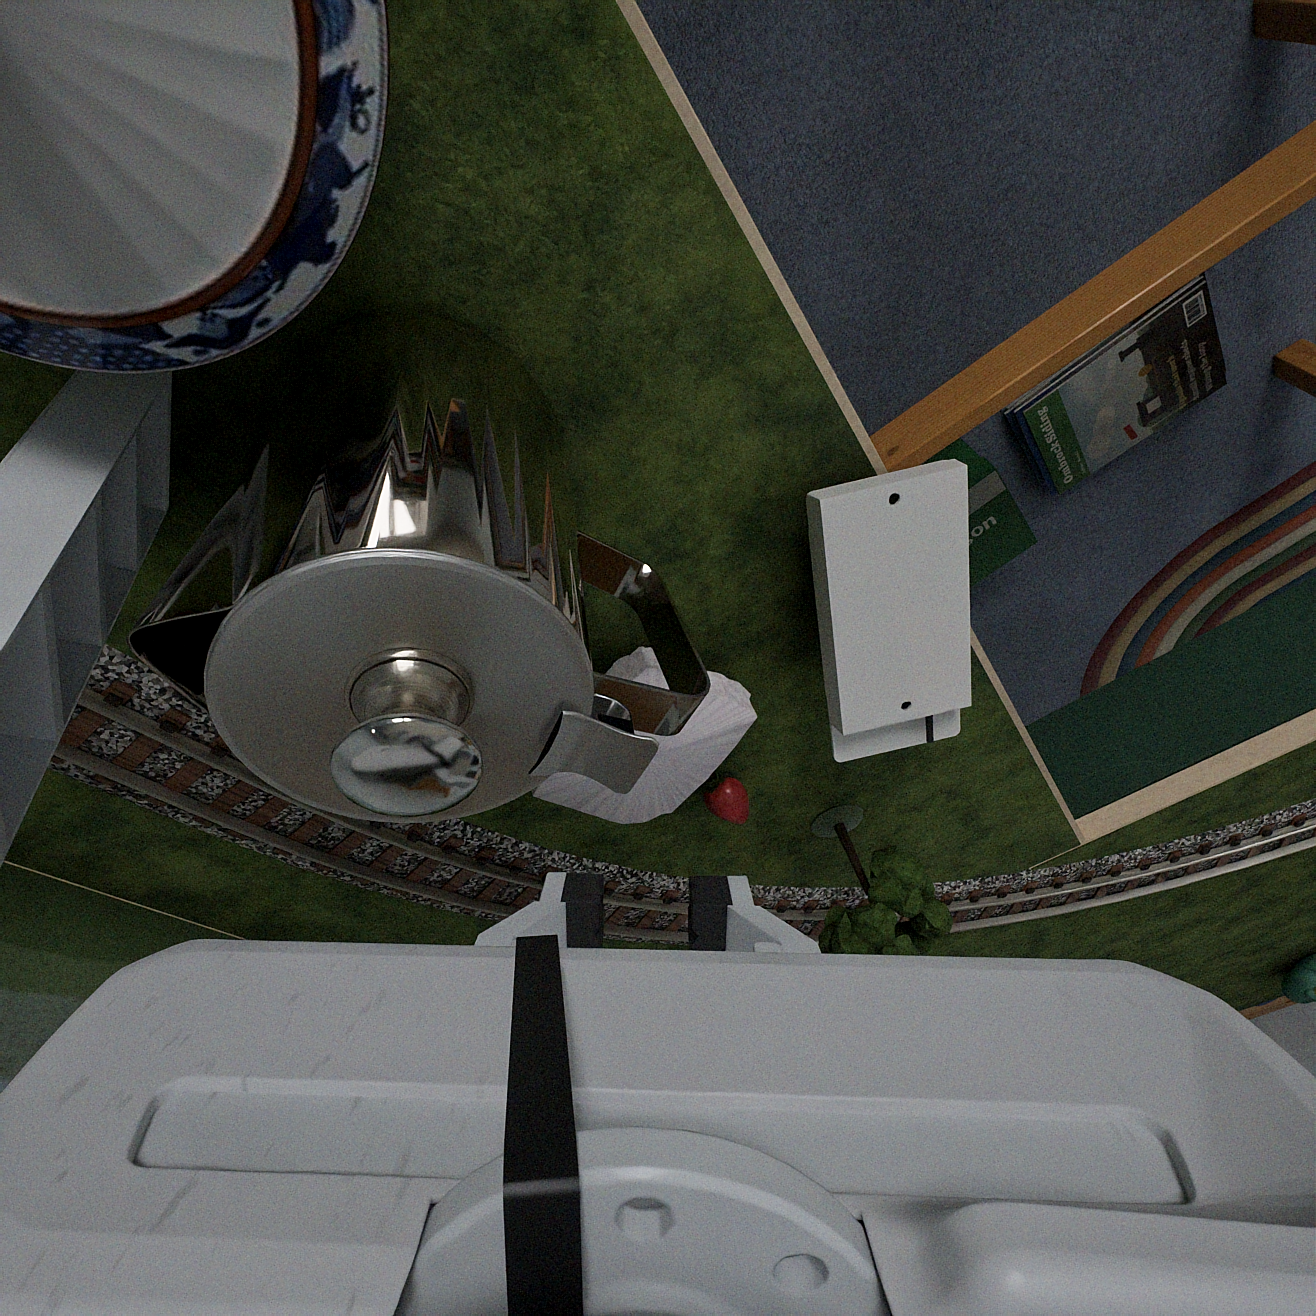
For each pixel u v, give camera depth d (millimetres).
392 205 214
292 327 232
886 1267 86
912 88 911
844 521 283
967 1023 125
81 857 390
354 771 160
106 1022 126
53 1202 94
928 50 887
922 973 138
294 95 131
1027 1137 107
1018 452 1300
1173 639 1710
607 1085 113
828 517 282
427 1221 93
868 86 903
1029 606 1572
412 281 228
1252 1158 98
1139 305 765
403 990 134
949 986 134
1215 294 1154
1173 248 760
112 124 125
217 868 414
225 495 266
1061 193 1019
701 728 339
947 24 873
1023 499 1373
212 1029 125
